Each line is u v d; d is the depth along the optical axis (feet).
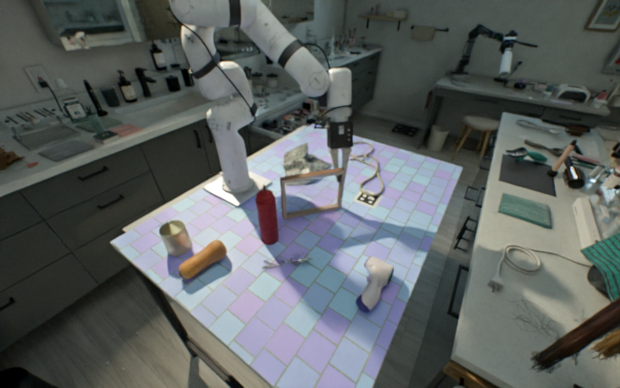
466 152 10.084
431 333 3.684
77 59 4.551
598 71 8.001
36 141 3.823
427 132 10.436
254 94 7.220
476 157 9.791
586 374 1.766
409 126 11.746
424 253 2.574
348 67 9.185
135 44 5.188
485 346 1.895
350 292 2.227
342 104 2.515
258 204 2.311
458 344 1.902
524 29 8.405
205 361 3.657
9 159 3.384
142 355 4.337
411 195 3.305
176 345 4.467
